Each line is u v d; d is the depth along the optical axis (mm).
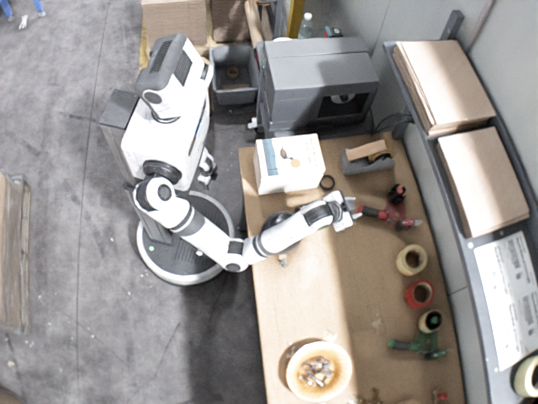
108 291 2014
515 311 615
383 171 1511
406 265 1202
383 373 985
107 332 1849
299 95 1571
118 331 1857
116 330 1860
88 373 1672
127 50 3256
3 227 1909
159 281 2065
